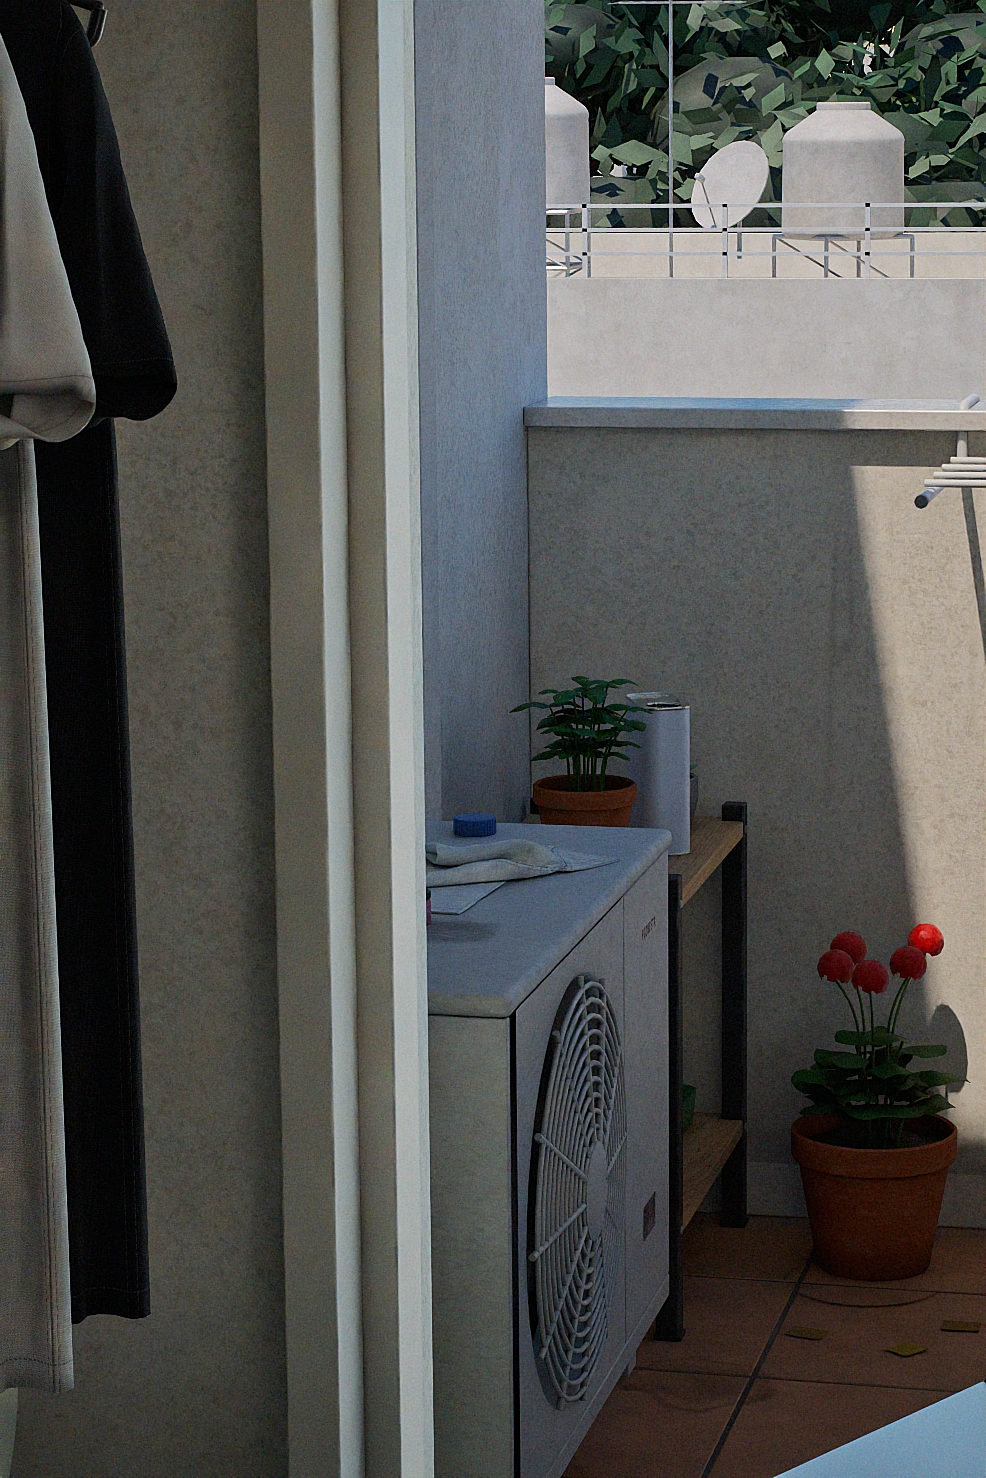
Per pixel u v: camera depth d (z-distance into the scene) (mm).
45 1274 1907
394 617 2698
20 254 1805
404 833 2745
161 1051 2781
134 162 2665
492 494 4346
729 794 4529
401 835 2736
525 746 4558
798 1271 4395
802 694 4485
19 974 1892
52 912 1882
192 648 2719
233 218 2655
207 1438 2827
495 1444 3117
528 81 4464
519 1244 3127
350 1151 2729
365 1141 2754
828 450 4426
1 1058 1899
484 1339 3103
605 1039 3398
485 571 4324
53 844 1986
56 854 1988
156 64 2649
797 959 4544
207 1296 2806
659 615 4511
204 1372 2818
